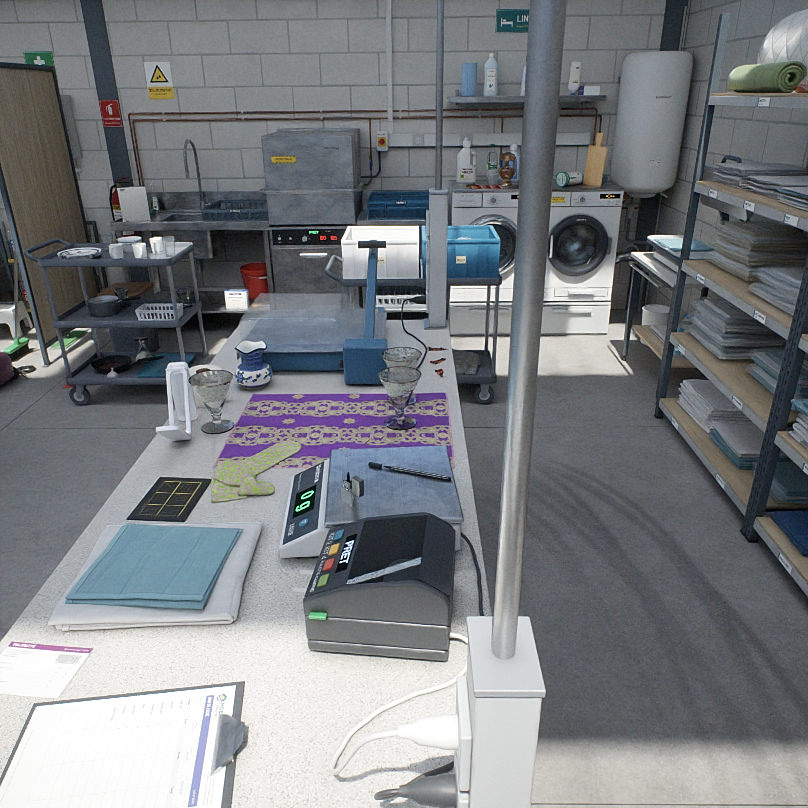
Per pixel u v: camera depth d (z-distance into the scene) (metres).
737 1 4.243
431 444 1.788
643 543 2.868
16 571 2.742
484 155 5.416
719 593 2.579
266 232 5.014
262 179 5.517
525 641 0.713
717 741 1.994
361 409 1.991
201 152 5.435
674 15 4.984
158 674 1.089
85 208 5.633
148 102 5.283
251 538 1.386
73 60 5.166
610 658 2.290
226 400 2.062
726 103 3.059
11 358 4.895
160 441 1.822
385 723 1.000
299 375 2.239
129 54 5.143
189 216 5.427
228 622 1.186
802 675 2.215
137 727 0.993
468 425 3.900
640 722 2.057
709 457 3.269
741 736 2.009
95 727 0.994
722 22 3.104
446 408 1.991
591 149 4.883
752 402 2.888
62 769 0.932
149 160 5.465
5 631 2.435
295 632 1.171
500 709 0.668
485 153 5.410
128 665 1.107
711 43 4.616
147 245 4.191
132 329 4.803
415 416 1.944
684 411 3.739
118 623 1.182
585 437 3.750
